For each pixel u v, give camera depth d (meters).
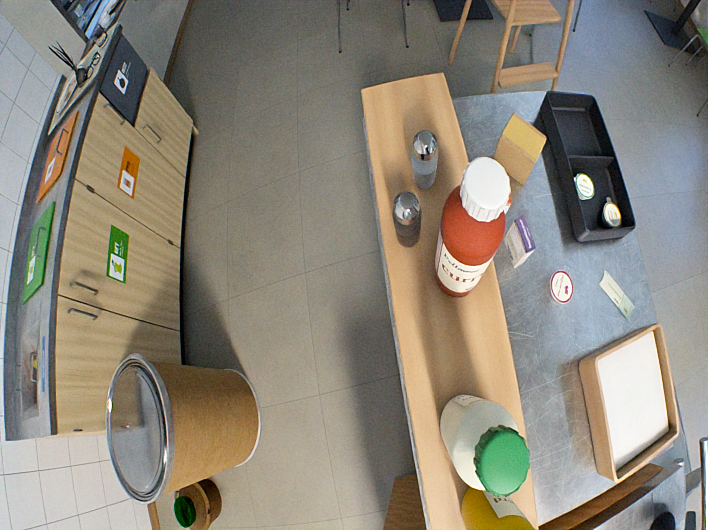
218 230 1.480
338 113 1.579
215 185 1.524
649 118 1.624
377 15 1.715
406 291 0.415
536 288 0.504
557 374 0.482
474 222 0.252
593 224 0.519
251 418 1.252
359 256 1.451
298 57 1.662
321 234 1.469
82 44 0.728
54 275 0.524
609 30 1.761
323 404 1.351
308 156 1.537
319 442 1.325
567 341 0.490
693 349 1.382
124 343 0.878
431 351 0.404
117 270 0.867
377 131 0.453
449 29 1.690
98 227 0.754
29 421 0.439
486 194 0.220
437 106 0.461
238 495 1.277
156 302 1.123
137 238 1.006
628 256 0.514
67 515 0.613
